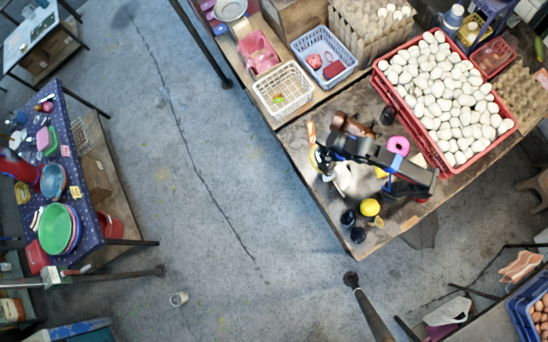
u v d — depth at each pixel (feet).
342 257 6.958
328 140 3.044
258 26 5.427
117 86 9.382
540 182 5.756
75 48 9.715
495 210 6.579
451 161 3.833
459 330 3.963
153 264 7.655
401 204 4.238
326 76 4.730
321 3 4.500
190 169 8.157
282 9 4.182
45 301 7.911
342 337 6.486
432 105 3.831
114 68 9.624
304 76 4.612
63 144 6.125
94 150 7.959
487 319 3.915
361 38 4.155
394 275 6.653
